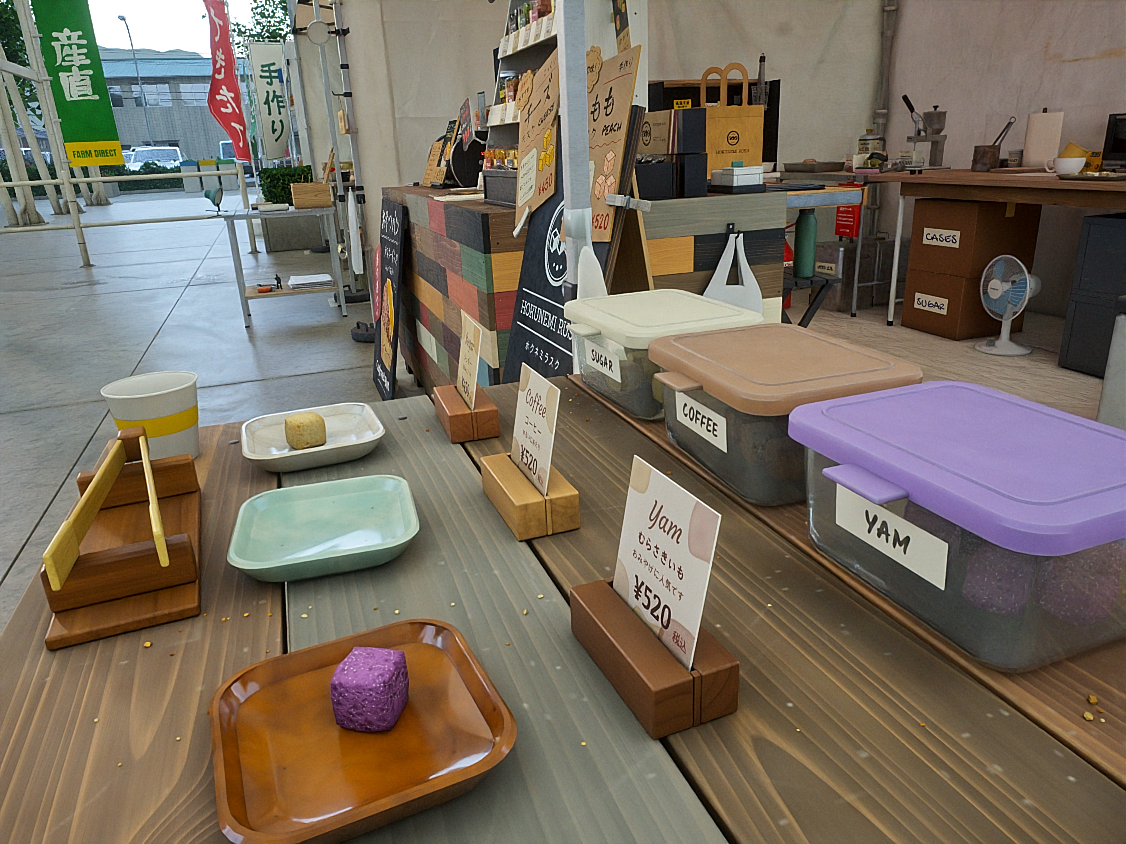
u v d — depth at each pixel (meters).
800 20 4.339
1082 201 2.754
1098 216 2.848
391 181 3.862
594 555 0.358
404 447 0.499
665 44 4.070
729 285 1.939
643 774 0.233
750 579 0.333
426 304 2.554
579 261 1.084
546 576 0.343
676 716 0.245
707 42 4.160
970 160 4.122
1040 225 3.791
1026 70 3.723
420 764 0.233
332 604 0.329
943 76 4.196
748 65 4.282
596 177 1.307
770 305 2.010
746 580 0.332
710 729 0.250
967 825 0.211
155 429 0.469
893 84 4.536
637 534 0.280
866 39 4.436
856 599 0.315
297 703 0.261
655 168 1.819
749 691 0.266
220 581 0.350
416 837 0.215
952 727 0.246
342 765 0.234
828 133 4.561
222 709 0.245
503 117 2.412
